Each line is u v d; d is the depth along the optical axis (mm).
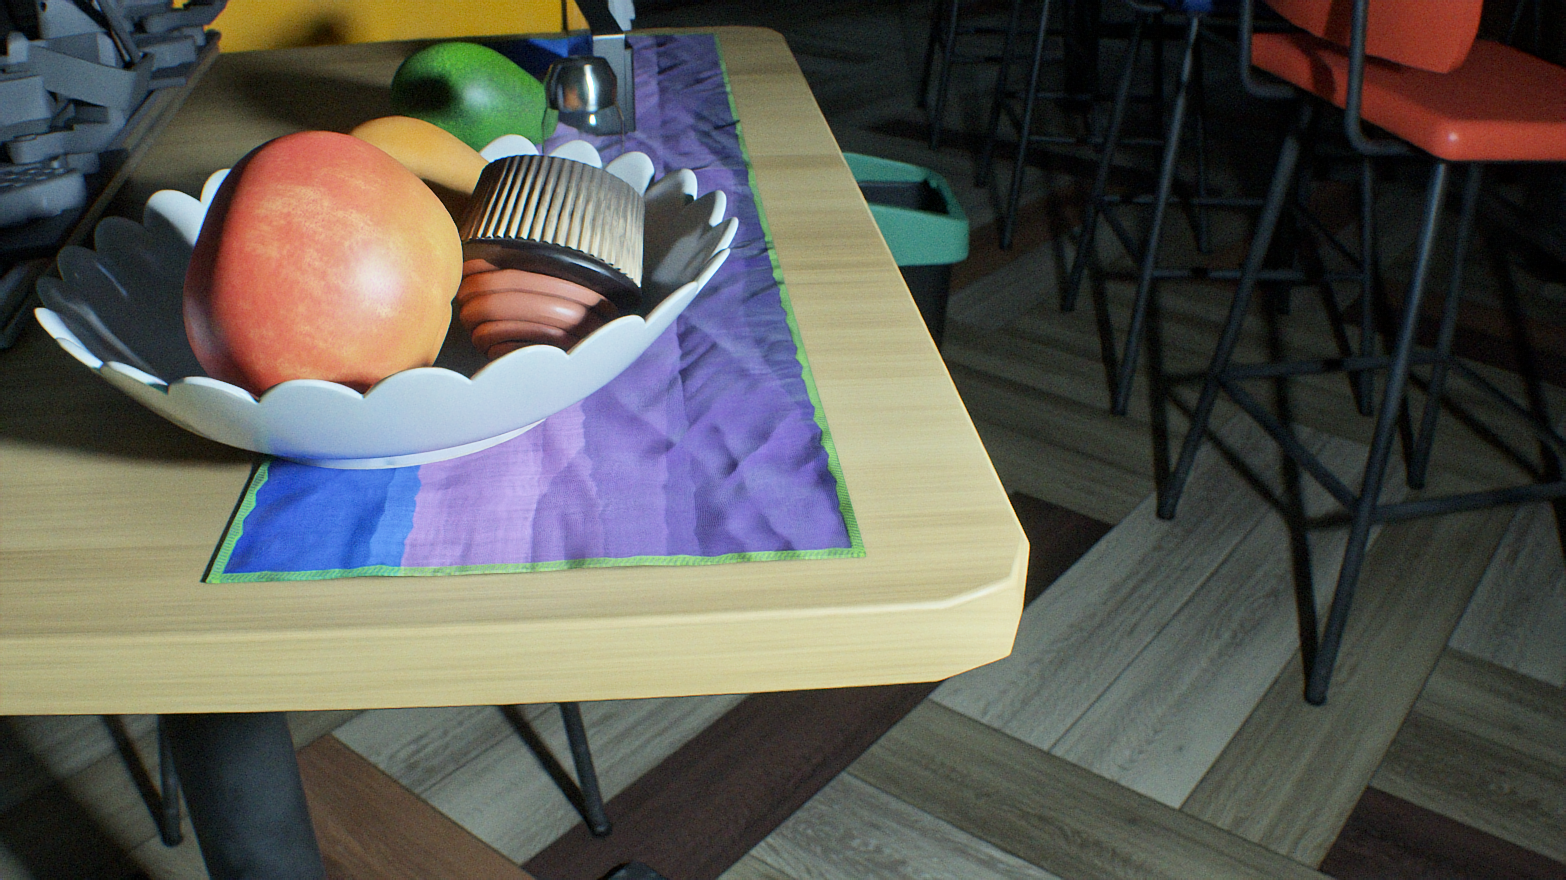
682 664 363
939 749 1444
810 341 508
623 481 413
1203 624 1636
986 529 394
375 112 808
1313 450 2024
